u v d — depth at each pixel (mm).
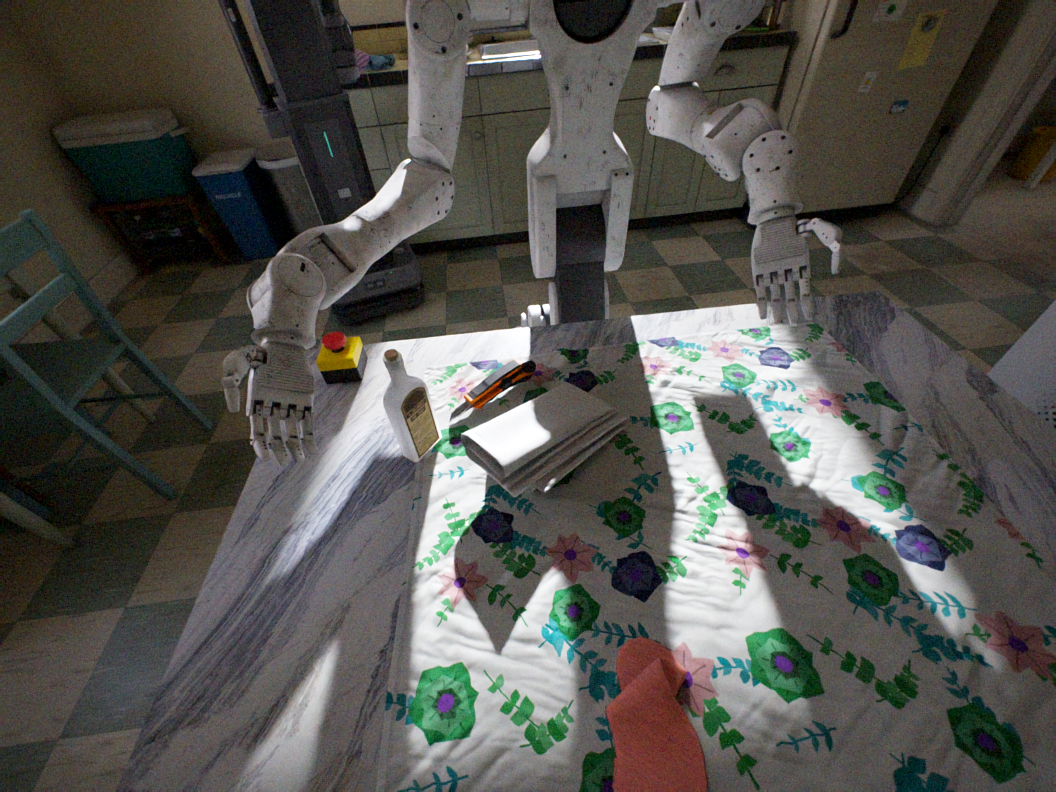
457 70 703
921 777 390
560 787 401
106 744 1031
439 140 778
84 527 1459
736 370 773
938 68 2069
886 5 1880
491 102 2122
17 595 1306
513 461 573
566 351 831
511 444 601
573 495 616
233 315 2338
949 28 1963
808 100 2104
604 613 503
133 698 1095
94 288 2422
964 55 2043
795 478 612
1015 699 424
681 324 878
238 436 1707
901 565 519
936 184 2486
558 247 942
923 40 1984
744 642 473
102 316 1355
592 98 745
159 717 461
